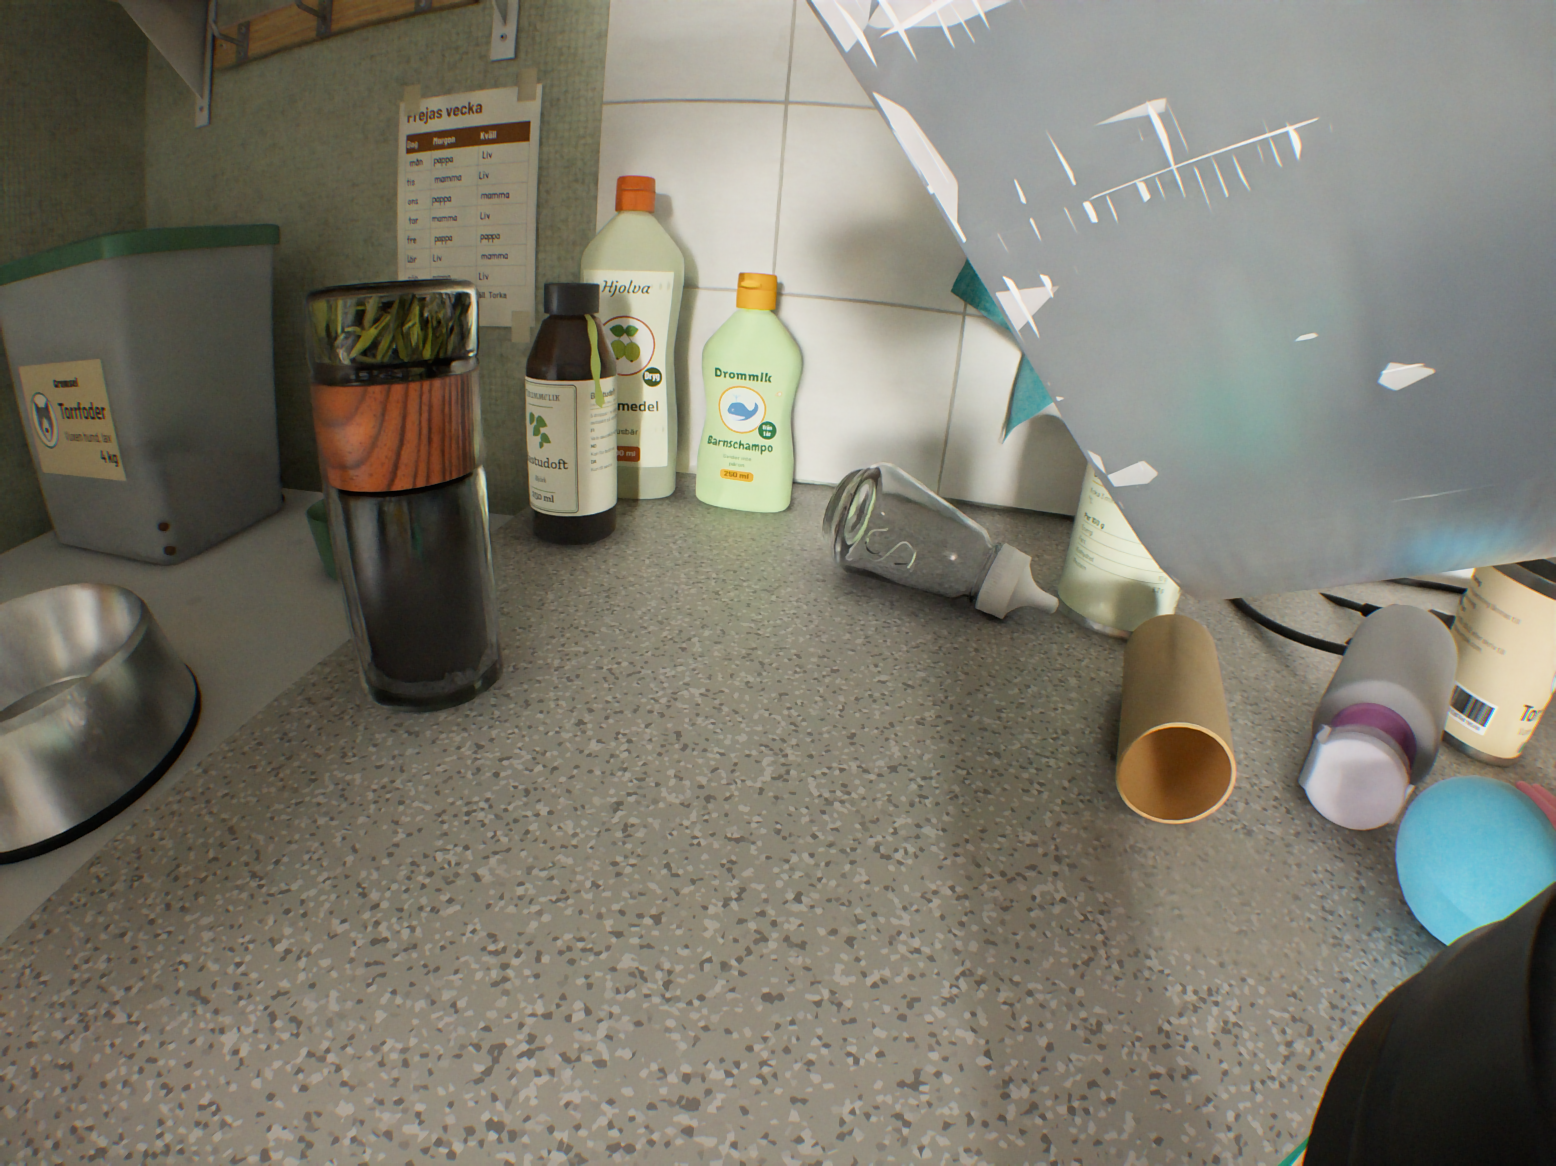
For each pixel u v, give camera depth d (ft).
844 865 0.682
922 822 0.746
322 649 1.223
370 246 1.798
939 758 0.853
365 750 0.759
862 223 1.578
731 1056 0.477
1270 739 0.901
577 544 1.390
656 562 1.338
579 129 1.595
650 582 1.256
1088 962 0.565
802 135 1.510
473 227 1.730
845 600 1.249
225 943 0.475
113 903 0.468
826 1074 0.466
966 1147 0.406
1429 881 0.507
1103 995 0.529
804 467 1.855
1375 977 0.497
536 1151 0.382
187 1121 0.318
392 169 1.693
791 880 0.659
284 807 0.647
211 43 1.532
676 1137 0.408
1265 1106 0.400
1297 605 1.385
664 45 1.455
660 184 1.607
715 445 1.595
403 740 0.787
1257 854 0.684
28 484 1.582
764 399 1.525
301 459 2.140
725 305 1.712
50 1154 0.240
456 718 0.842
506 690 0.912
